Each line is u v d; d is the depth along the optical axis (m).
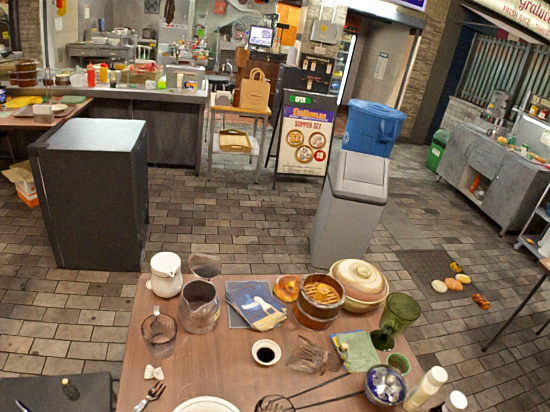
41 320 1.439
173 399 0.623
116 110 2.663
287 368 0.743
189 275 0.966
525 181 2.719
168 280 0.826
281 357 0.768
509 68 3.532
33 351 1.278
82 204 1.566
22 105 2.047
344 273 0.937
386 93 5.568
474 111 4.081
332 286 0.904
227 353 0.754
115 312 1.607
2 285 1.546
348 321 0.905
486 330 1.877
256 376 0.711
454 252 2.668
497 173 3.033
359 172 1.914
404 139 5.501
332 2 4.077
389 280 2.222
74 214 1.586
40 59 3.735
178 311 0.784
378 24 5.780
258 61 4.678
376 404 0.655
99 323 1.520
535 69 3.143
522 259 2.738
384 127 3.223
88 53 4.866
